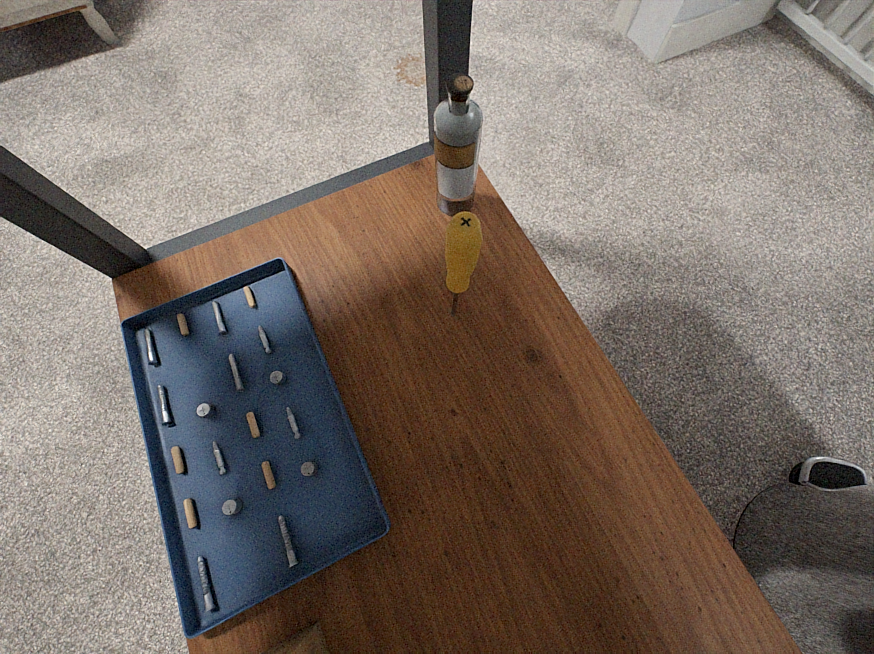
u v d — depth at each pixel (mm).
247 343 451
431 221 511
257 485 397
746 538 567
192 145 872
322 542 379
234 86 936
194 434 415
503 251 495
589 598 363
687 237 779
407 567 373
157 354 447
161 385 429
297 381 435
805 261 758
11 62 971
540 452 409
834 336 704
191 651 351
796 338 703
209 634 355
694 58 960
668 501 392
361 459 387
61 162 858
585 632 354
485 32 998
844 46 869
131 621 560
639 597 363
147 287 480
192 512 382
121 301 474
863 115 890
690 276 749
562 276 751
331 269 487
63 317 727
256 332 456
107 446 645
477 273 484
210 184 834
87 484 625
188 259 494
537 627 356
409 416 423
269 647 352
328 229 508
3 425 658
